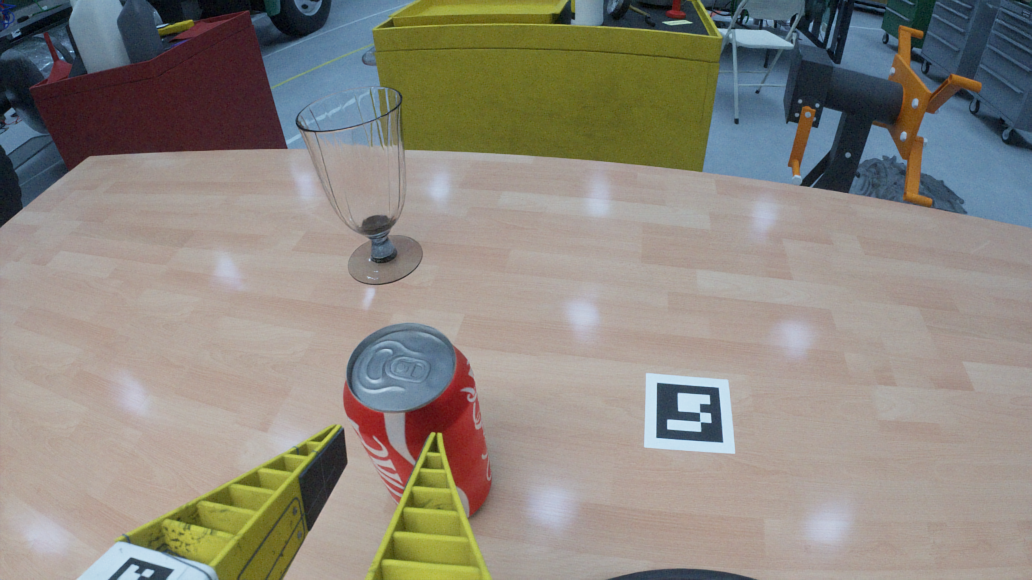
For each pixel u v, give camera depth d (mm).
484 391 353
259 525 116
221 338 397
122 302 437
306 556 264
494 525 280
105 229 546
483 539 274
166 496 287
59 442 312
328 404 347
